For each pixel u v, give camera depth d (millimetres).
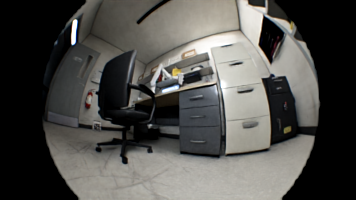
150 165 462
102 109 433
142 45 1988
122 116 493
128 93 517
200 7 866
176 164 516
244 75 602
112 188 126
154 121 1853
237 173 272
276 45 355
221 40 1466
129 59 516
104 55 1408
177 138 1560
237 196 111
